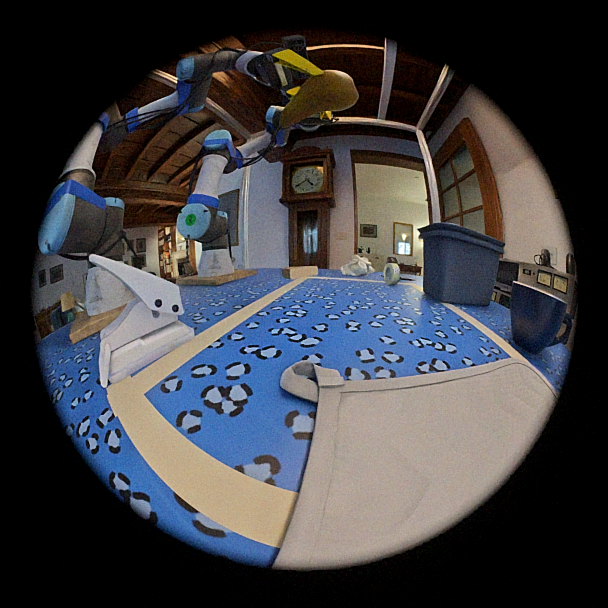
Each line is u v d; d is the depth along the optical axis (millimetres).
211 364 90
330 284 355
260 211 1576
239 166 373
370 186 2965
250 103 448
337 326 152
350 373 88
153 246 3689
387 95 186
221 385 74
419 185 2249
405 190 2719
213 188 287
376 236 3740
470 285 181
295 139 1169
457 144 342
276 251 1660
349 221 1379
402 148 940
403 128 359
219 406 59
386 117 632
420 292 290
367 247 3909
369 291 292
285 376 78
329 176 1059
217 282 359
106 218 83
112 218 100
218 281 362
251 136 547
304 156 1035
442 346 99
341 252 1487
